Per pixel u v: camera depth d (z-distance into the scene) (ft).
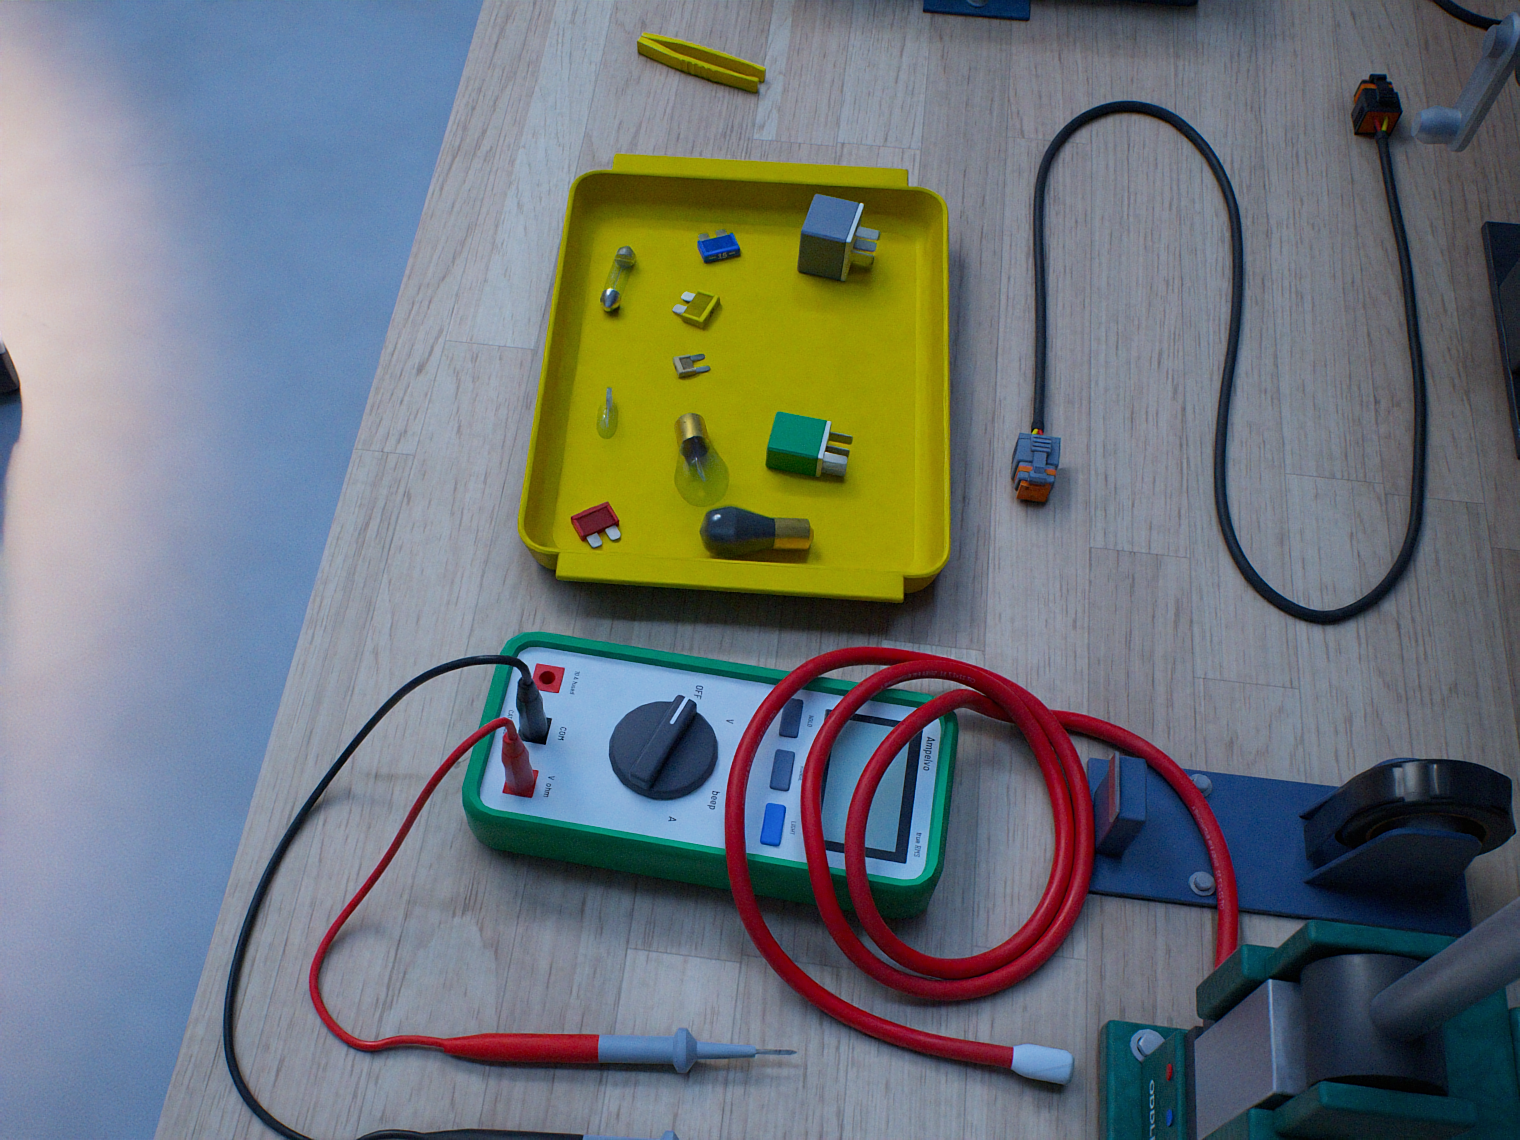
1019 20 2.772
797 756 1.958
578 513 2.226
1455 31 2.750
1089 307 2.446
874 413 2.331
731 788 1.876
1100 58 2.722
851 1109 1.845
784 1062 1.873
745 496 2.259
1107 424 2.335
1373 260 2.490
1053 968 1.927
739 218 2.520
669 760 1.938
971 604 2.183
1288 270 2.481
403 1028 1.896
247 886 1.987
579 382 2.364
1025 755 2.069
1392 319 2.430
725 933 1.952
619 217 2.528
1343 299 2.451
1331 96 2.672
